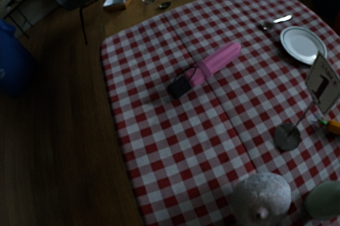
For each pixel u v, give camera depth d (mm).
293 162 394
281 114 452
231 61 556
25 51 1915
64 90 1760
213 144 466
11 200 1371
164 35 665
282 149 412
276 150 418
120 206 1159
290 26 565
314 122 406
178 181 444
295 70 492
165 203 422
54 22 2618
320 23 525
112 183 1241
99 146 1388
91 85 1680
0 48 1462
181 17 683
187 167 455
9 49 1599
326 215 242
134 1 846
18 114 1846
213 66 510
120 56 663
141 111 547
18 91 1919
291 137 410
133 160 482
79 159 1382
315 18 540
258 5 642
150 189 442
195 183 434
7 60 1606
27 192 1367
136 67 629
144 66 624
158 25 690
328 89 221
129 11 811
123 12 821
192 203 414
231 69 544
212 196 413
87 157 1373
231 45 516
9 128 1801
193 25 656
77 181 1306
